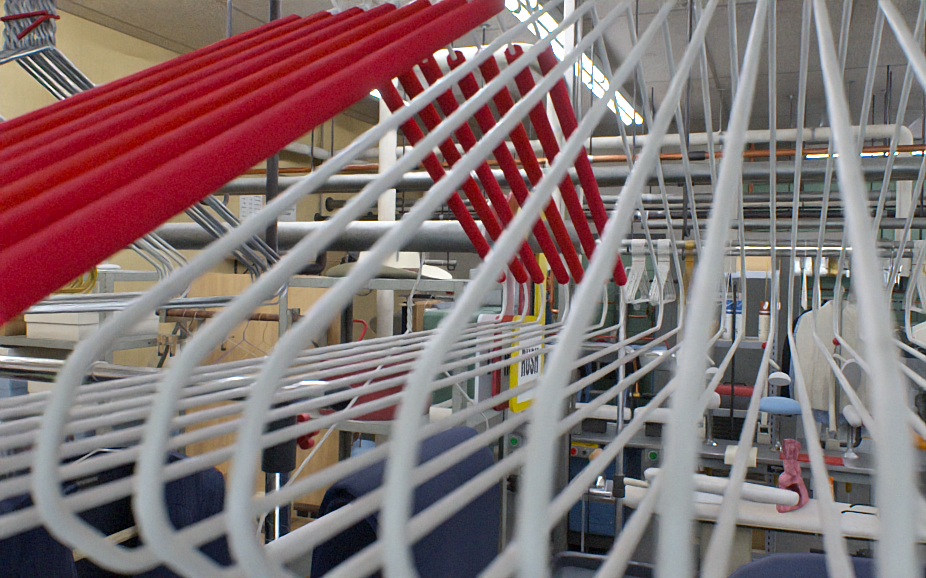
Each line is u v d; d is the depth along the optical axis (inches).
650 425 184.68
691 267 109.41
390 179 4.53
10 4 15.56
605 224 17.13
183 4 129.42
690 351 2.46
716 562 3.54
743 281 18.35
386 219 108.64
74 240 4.16
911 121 216.17
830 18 130.99
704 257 3.01
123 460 5.38
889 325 2.43
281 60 8.58
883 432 2.08
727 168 3.79
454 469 27.06
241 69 8.04
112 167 5.20
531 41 147.21
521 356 11.95
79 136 6.26
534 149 178.62
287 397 8.03
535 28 12.29
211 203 19.95
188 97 7.29
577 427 115.36
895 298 299.35
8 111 124.81
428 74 13.63
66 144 6.12
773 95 12.63
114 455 5.32
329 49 8.47
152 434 2.86
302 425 6.42
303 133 6.15
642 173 3.92
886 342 2.34
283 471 29.94
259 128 5.64
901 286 152.27
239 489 2.67
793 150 116.36
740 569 34.03
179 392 2.94
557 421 2.40
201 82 7.58
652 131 4.48
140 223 4.55
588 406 7.58
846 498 245.78
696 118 217.59
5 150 6.16
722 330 18.32
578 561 110.70
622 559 3.60
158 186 4.73
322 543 22.71
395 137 109.11
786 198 170.61
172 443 5.81
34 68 15.88
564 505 4.43
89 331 107.60
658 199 180.64
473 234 18.65
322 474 4.92
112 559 3.34
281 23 11.19
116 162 5.26
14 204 5.01
